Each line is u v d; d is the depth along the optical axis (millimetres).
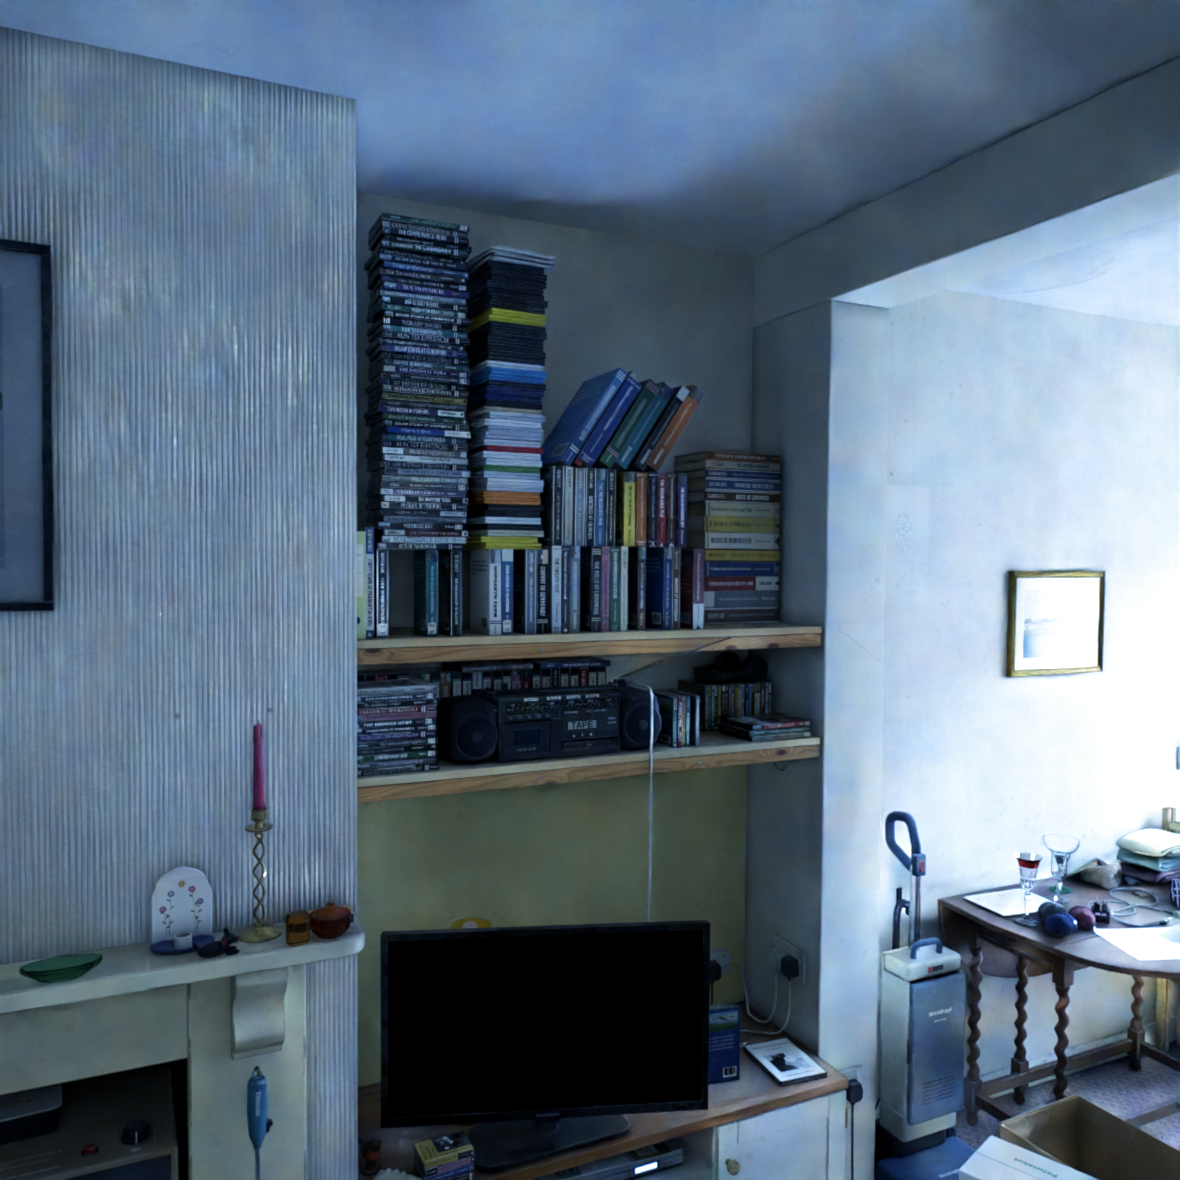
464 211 2433
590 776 2264
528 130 1980
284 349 1812
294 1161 1841
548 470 2252
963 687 3219
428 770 2118
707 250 2738
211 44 1655
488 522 2169
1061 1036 2860
